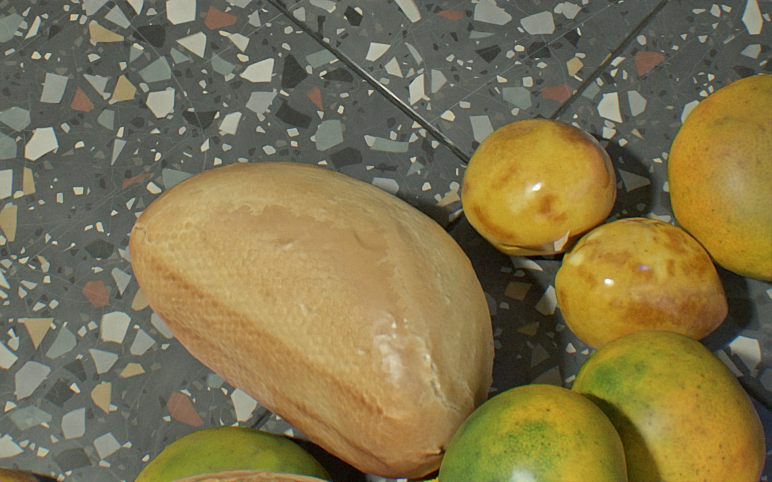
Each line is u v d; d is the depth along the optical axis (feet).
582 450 2.336
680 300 2.678
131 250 2.713
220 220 2.625
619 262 2.674
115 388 2.799
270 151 2.942
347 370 2.505
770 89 2.761
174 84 2.983
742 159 2.707
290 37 3.014
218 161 2.935
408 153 2.941
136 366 2.812
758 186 2.696
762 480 2.745
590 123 2.961
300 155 2.940
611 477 2.344
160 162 2.934
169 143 2.946
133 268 2.723
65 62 2.997
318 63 2.998
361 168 2.932
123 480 2.746
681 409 2.494
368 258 2.535
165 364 2.813
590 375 2.581
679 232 2.728
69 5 3.034
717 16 3.030
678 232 2.726
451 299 2.520
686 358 2.543
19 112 2.964
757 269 2.734
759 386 2.800
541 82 2.986
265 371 2.609
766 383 2.802
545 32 3.018
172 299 2.674
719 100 2.777
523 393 2.414
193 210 2.648
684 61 3.001
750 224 2.698
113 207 2.906
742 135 2.719
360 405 2.503
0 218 2.898
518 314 2.844
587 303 2.681
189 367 2.812
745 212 2.698
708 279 2.709
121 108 2.968
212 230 2.626
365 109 2.969
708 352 2.573
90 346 2.823
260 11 3.031
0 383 2.800
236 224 2.614
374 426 2.496
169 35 3.015
